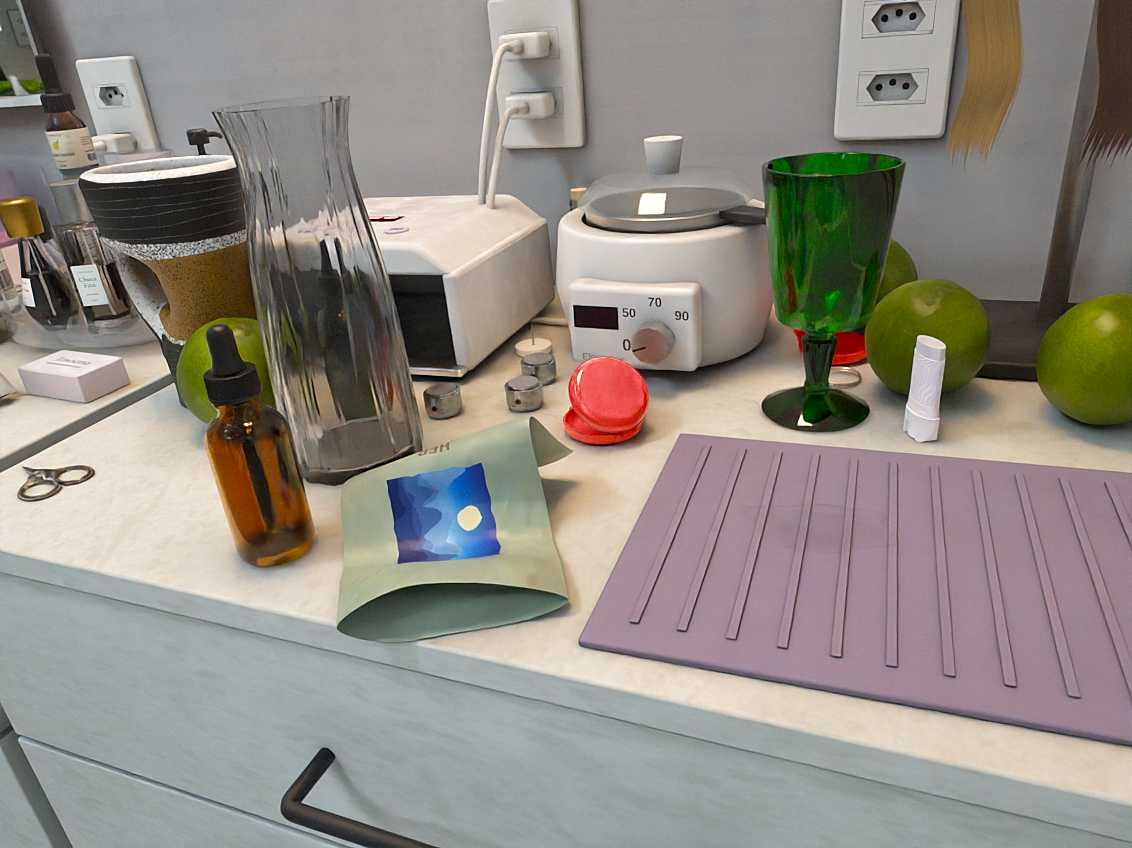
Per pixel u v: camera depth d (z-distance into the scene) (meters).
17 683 0.514
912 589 0.349
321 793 0.438
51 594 0.450
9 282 0.825
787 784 0.311
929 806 0.291
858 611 0.339
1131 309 0.435
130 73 0.866
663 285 0.539
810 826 0.316
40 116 0.950
